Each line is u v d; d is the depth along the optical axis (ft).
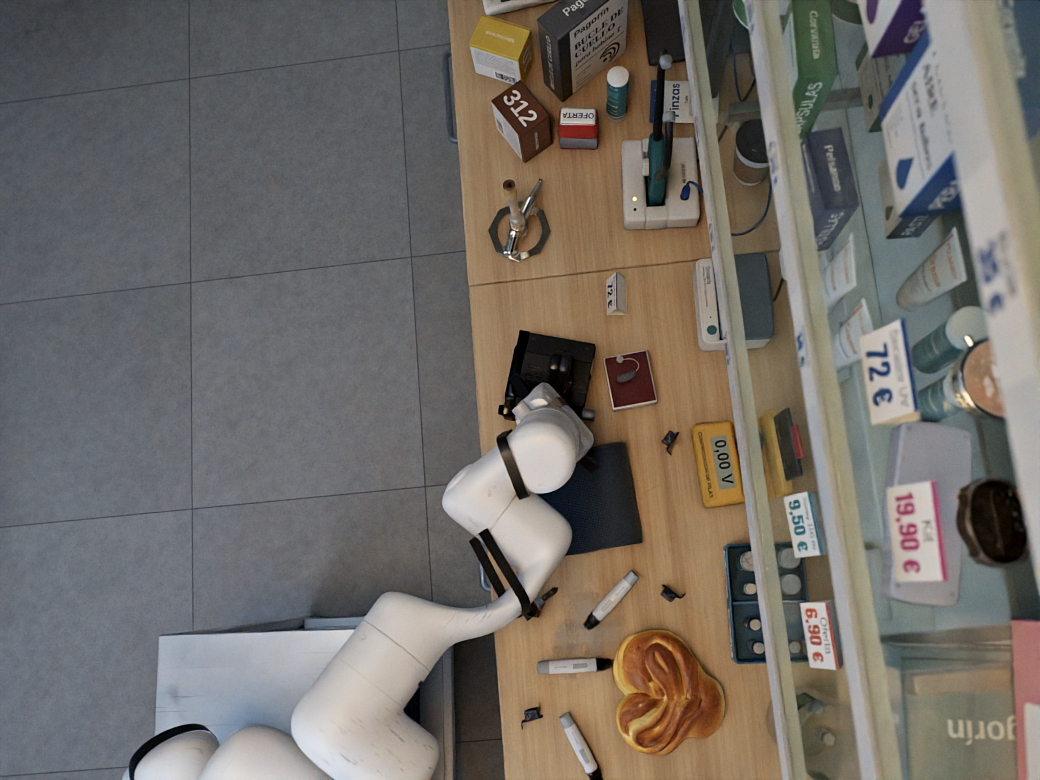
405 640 2.631
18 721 6.795
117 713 6.739
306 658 4.385
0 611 6.980
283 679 4.375
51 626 6.919
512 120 3.900
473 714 6.505
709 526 3.731
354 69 7.649
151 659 6.798
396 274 7.241
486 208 4.105
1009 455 2.408
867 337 1.632
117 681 6.788
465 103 4.221
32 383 7.339
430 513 6.827
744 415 2.494
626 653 3.535
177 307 7.357
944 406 2.199
